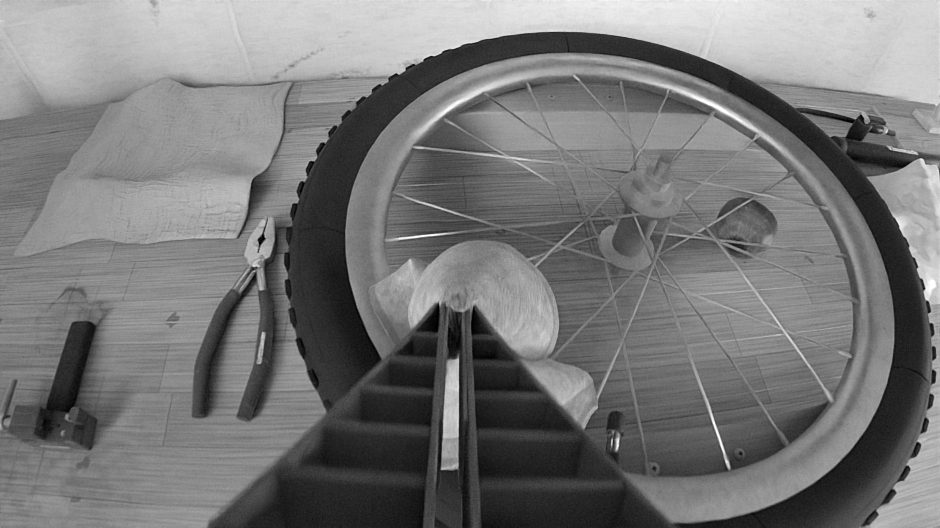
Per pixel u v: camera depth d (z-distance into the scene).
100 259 0.411
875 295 0.315
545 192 0.472
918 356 0.275
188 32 0.513
